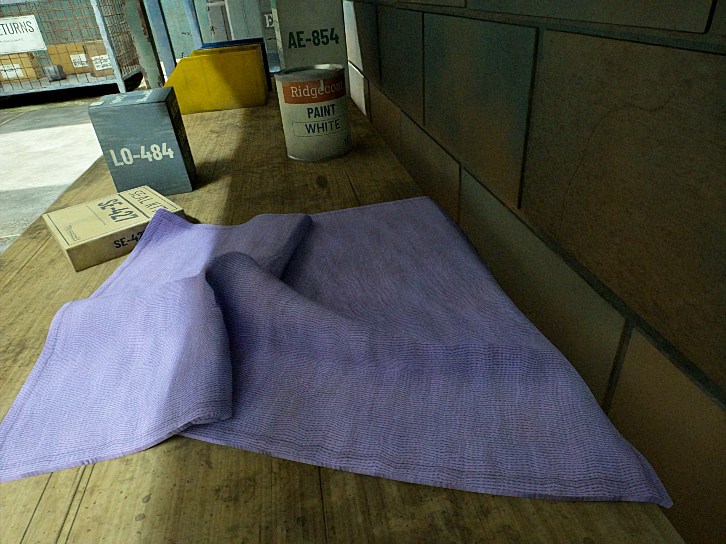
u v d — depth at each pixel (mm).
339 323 331
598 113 376
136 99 635
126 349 376
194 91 1113
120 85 2603
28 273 509
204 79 1103
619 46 341
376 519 246
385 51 1096
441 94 747
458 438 280
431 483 259
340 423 297
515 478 255
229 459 285
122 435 302
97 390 339
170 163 655
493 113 568
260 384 332
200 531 248
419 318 382
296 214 542
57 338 392
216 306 358
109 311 400
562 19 409
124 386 341
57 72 2704
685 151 298
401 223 532
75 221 545
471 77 617
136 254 516
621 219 369
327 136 735
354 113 1012
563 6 399
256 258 453
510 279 597
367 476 268
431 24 742
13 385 357
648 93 321
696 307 308
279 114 1060
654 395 360
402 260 462
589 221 412
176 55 3160
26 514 264
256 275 388
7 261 538
